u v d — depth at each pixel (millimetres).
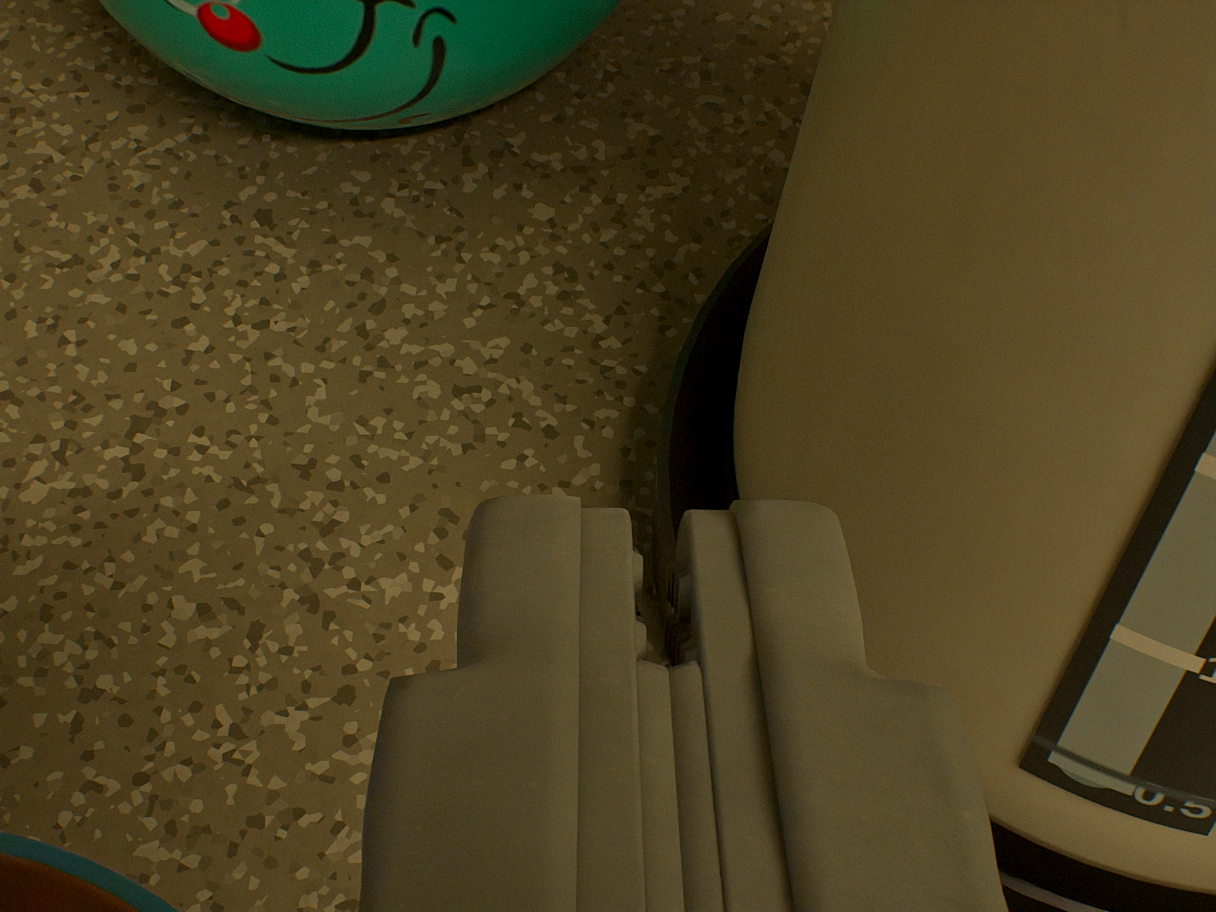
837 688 104
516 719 100
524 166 395
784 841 93
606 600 113
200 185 389
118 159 392
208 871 306
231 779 316
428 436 356
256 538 342
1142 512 221
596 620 111
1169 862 270
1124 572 228
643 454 355
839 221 248
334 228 384
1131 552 225
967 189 215
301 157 394
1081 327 210
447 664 329
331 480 349
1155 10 181
